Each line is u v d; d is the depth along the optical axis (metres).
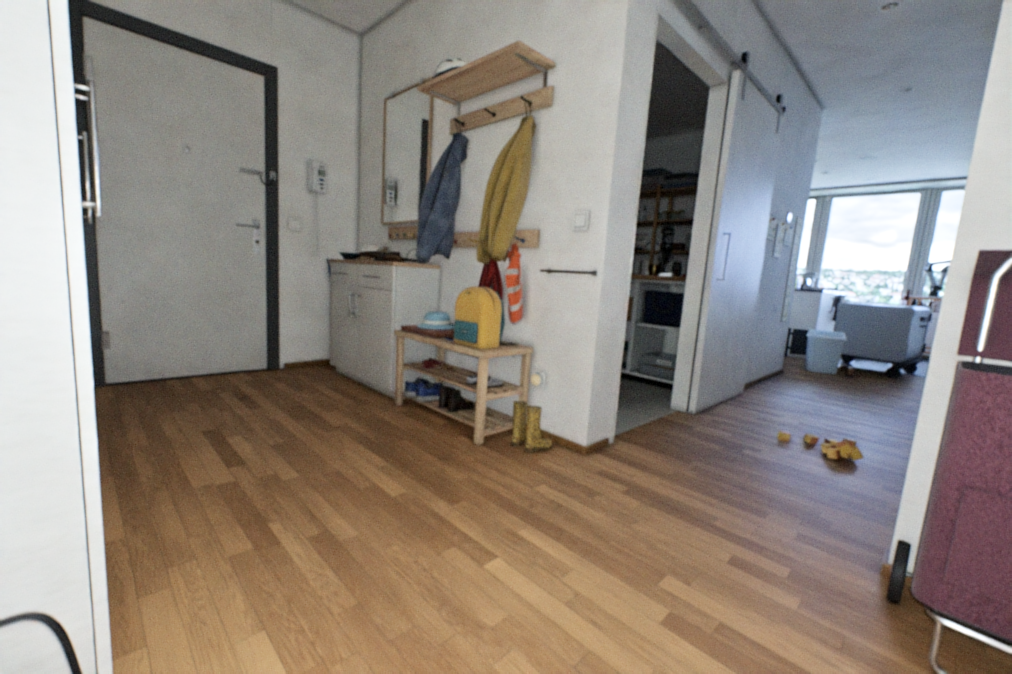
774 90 3.194
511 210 2.082
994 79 1.118
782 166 3.585
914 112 4.149
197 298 2.921
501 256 2.067
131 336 2.711
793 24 2.918
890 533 1.562
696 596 1.178
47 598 0.682
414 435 2.187
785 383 4.049
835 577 1.297
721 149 2.690
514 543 1.359
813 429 2.715
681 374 2.903
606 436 2.214
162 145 2.683
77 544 0.698
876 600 1.209
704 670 0.952
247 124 2.976
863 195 7.264
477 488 1.691
